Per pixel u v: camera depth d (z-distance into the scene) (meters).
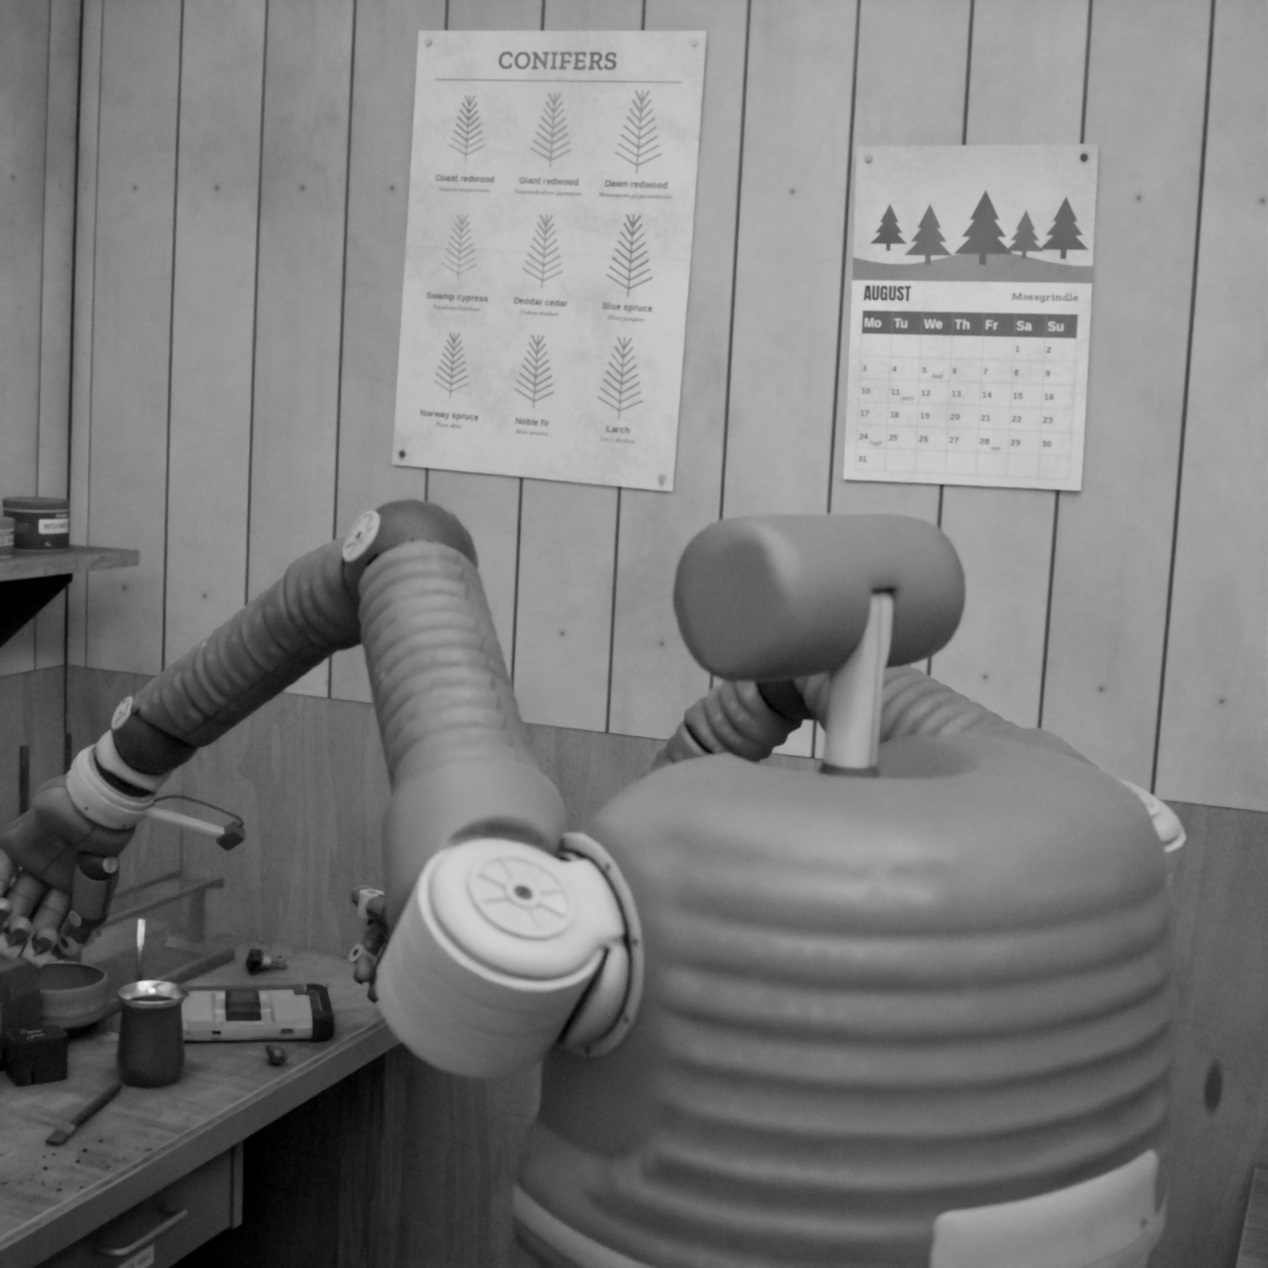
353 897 2.268
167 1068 2.163
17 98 2.690
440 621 1.413
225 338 2.755
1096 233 2.281
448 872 1.171
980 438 2.353
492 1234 2.724
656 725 2.555
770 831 1.166
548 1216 1.249
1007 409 2.337
